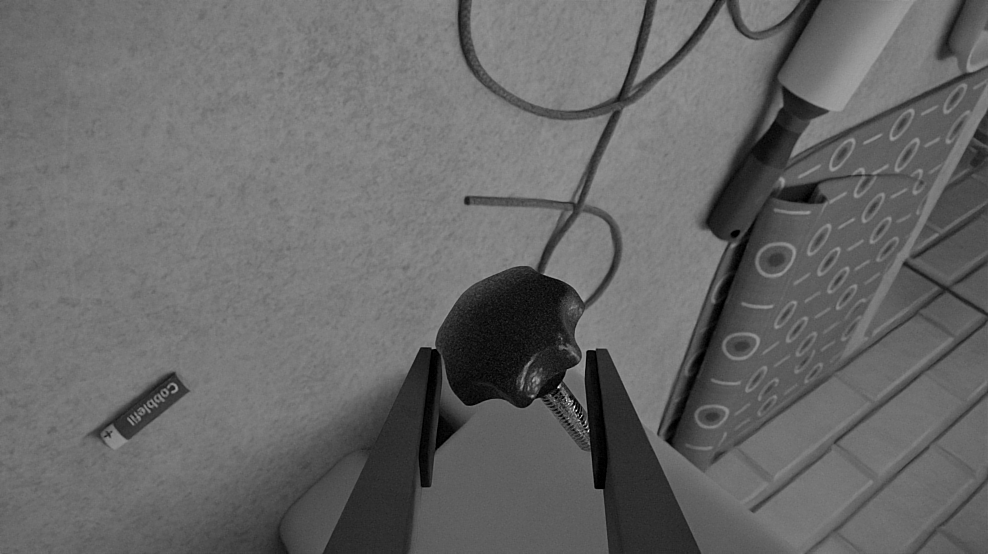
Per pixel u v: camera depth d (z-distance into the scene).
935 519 1.066
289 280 0.420
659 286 0.695
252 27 0.328
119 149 0.322
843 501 1.066
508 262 0.534
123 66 0.305
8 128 0.292
